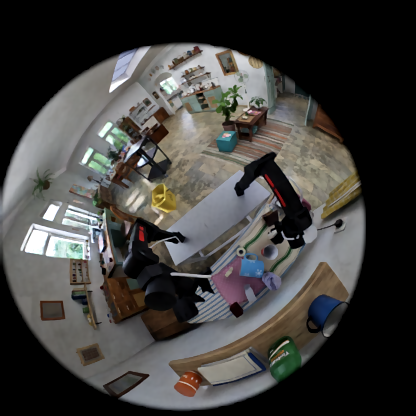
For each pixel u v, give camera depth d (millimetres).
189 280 249
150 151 2090
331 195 237
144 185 2979
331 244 180
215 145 1937
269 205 512
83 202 2849
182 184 2130
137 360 566
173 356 460
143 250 227
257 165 231
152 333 1026
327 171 584
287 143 1053
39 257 745
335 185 499
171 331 915
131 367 413
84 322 749
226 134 1495
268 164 215
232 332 399
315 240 323
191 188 1975
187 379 123
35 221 922
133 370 351
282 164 1113
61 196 2023
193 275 223
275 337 113
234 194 658
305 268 296
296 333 84
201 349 406
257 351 117
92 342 588
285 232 264
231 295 506
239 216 609
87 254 1849
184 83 1817
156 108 3872
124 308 1216
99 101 1462
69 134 1476
